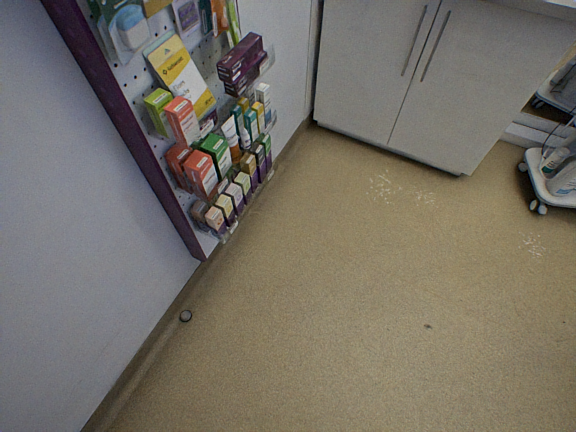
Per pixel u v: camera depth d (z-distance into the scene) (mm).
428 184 1783
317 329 1373
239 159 947
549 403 1229
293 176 1812
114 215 830
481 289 1466
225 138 821
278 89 1422
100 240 821
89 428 1128
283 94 1493
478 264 1531
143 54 625
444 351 1327
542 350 1329
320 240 1598
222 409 1218
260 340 1349
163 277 1178
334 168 1844
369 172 1828
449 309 1418
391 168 1844
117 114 669
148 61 638
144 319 1176
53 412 925
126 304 1036
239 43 771
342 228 1635
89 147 685
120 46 535
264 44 1161
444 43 1286
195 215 1011
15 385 762
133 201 873
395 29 1333
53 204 662
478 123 1470
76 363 930
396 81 1504
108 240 847
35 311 728
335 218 1666
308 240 1598
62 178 657
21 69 516
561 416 1207
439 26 1249
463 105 1440
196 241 1138
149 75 662
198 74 724
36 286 704
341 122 1851
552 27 1092
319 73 1670
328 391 1250
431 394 1245
